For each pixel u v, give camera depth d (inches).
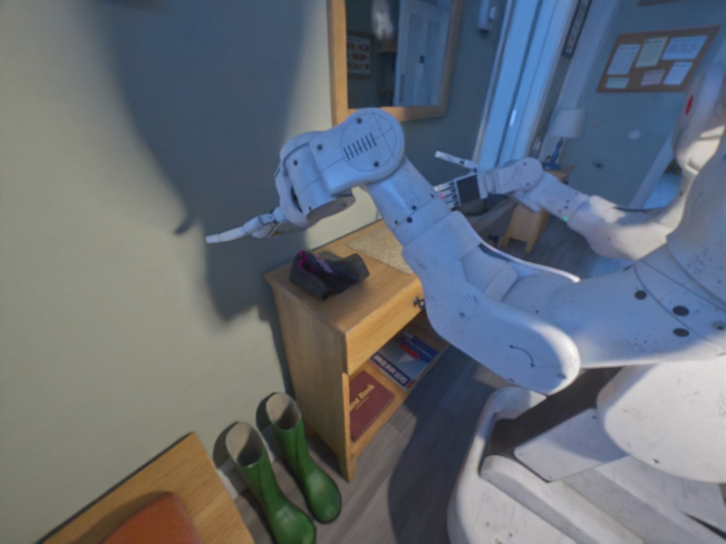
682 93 93.45
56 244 16.46
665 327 8.01
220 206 22.61
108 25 14.82
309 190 13.70
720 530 28.45
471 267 12.40
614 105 104.92
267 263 28.21
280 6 20.44
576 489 29.06
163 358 23.89
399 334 53.30
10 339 16.56
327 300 23.80
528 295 11.50
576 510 23.80
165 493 23.05
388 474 40.43
